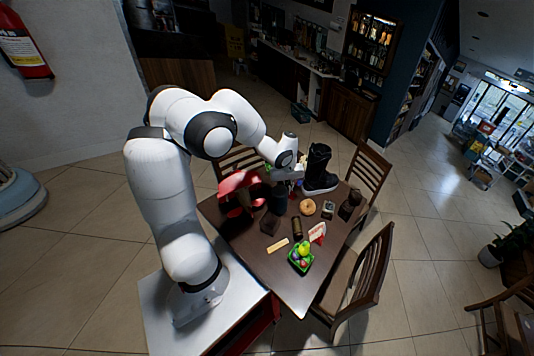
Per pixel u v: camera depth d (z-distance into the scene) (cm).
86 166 138.2
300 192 106.0
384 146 338.6
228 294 64.4
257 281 70.9
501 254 219.5
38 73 95.6
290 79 364.6
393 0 242.5
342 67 335.2
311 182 100.3
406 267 174.6
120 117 152.4
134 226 121.4
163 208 34.0
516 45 356.4
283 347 103.9
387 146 376.1
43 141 116.3
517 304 181.4
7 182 87.5
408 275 168.6
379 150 345.3
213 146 33.9
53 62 105.9
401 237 202.2
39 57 94.5
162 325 51.9
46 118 113.4
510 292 122.4
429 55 315.3
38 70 95.2
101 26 118.8
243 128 45.9
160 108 31.7
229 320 59.1
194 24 428.9
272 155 71.0
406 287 158.8
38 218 99.9
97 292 89.6
